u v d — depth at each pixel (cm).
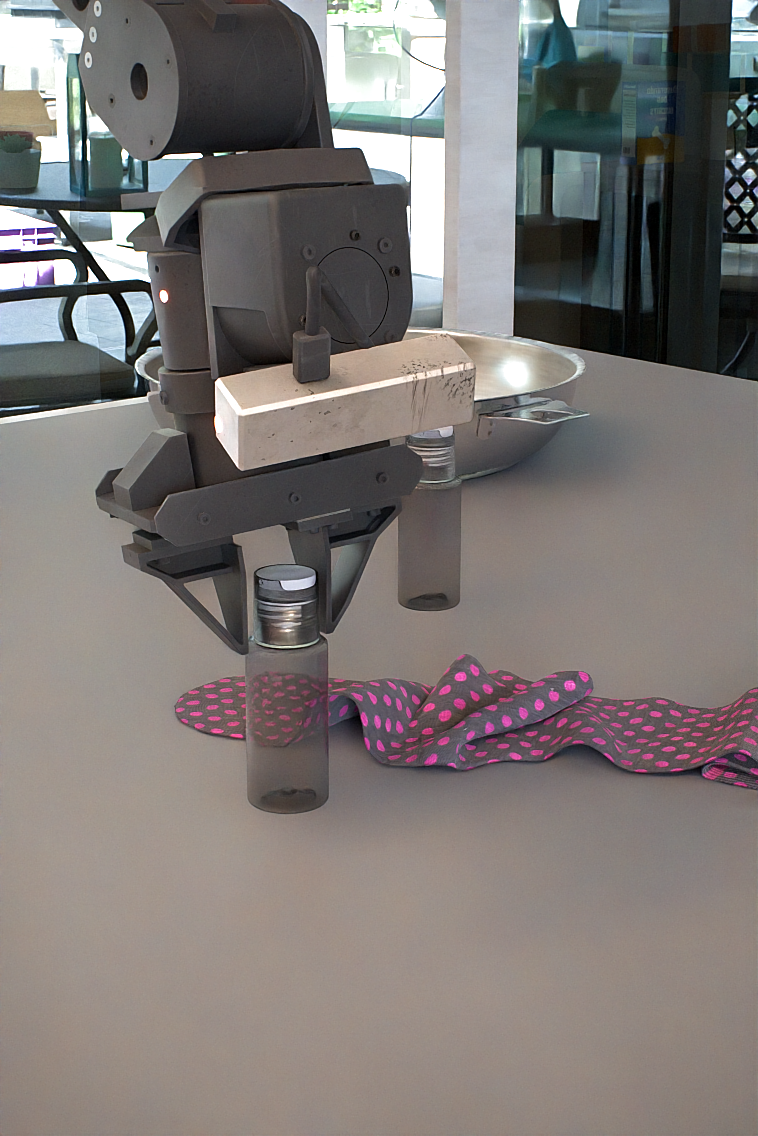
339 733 99.8
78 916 80.7
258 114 84.8
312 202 79.0
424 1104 67.5
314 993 74.7
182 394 85.9
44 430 164.1
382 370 76.4
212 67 82.9
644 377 185.3
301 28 85.4
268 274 78.9
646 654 111.3
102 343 703.8
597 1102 67.6
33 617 117.4
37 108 1011.9
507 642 113.2
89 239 966.1
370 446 89.5
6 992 74.8
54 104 1256.0
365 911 81.1
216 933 79.3
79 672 108.3
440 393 77.0
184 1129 66.0
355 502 86.1
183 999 74.3
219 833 88.4
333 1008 73.6
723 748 93.7
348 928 79.7
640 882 83.7
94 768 95.5
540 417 142.8
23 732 99.9
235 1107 67.3
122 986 75.2
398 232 81.3
